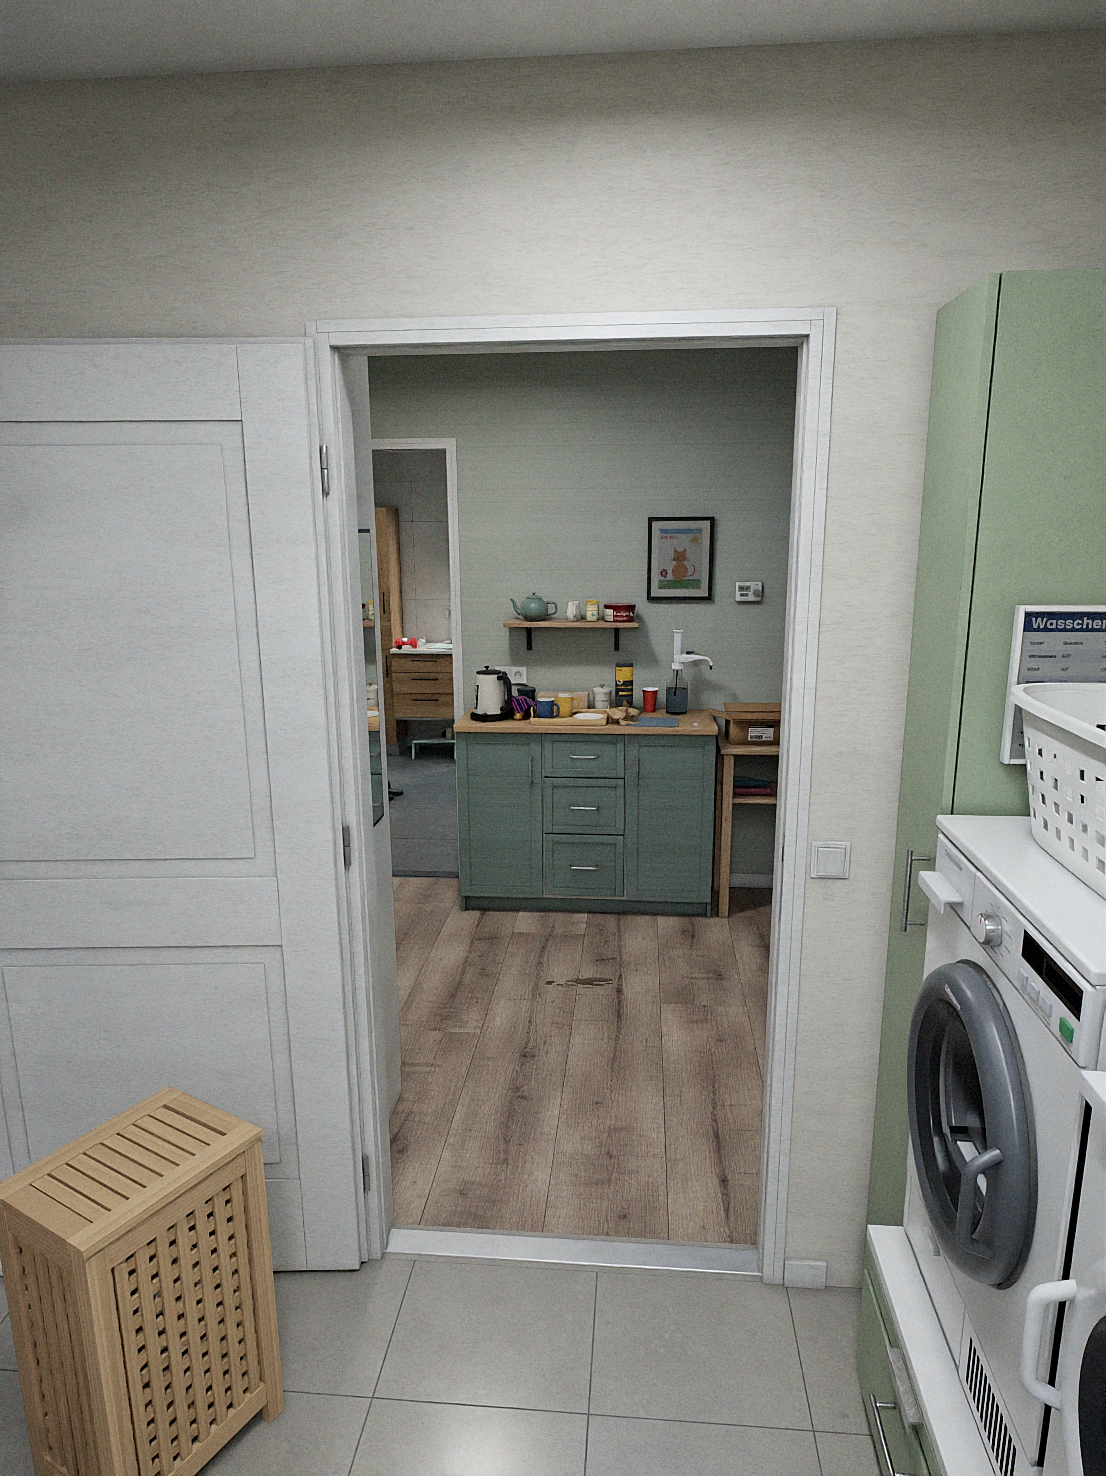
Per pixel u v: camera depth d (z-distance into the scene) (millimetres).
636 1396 1976
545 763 4251
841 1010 2098
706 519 4342
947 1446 1422
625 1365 2049
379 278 1842
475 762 4284
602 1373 2030
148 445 1873
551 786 4273
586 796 4274
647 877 4335
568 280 1813
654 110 1736
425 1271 2311
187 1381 1742
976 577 1592
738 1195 2565
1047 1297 1030
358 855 2116
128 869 2074
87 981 2127
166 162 1829
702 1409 1946
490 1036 3372
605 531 4418
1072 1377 1028
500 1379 2017
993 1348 1370
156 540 1914
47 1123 2205
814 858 2020
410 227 1817
